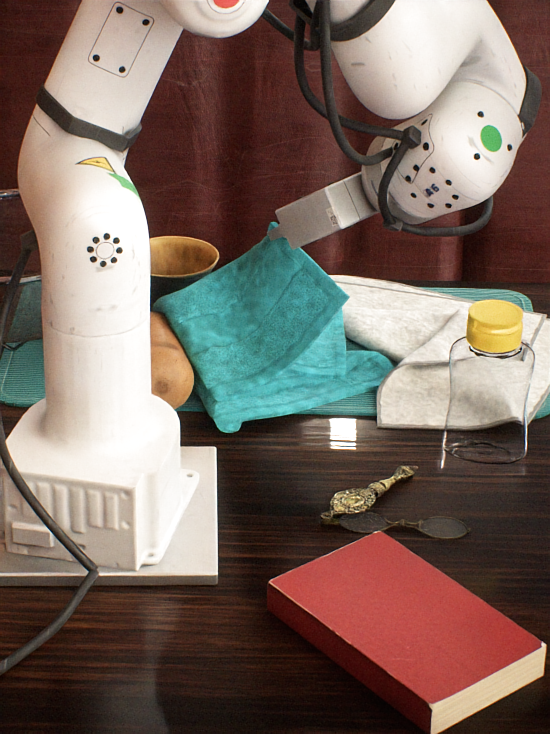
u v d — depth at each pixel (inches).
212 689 50.01
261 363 62.72
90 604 53.26
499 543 56.38
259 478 59.34
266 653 51.43
